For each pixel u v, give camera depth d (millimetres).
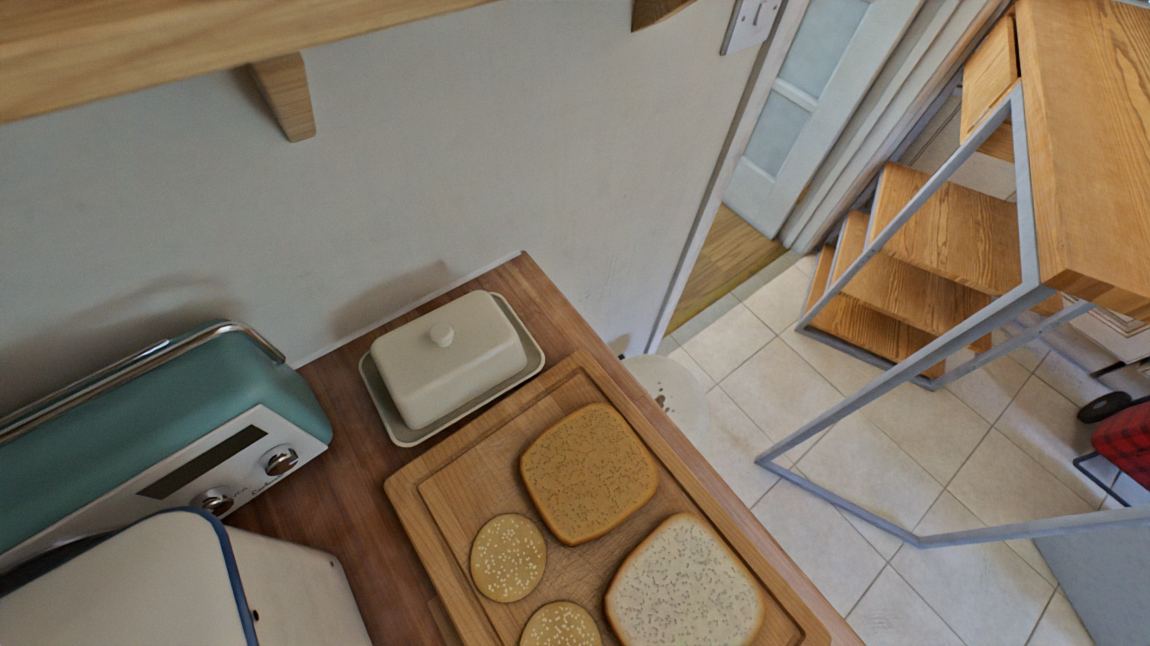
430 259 493
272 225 353
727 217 1940
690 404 988
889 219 1303
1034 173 674
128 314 333
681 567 367
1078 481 1387
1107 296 531
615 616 345
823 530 1261
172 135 273
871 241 1252
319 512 401
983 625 1158
